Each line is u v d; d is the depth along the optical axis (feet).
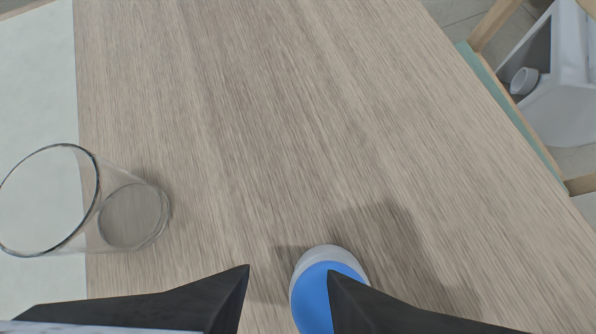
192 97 0.987
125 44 1.126
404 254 0.720
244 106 0.945
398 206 0.764
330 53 0.976
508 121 0.807
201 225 0.818
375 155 0.824
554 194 0.723
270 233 0.784
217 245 0.791
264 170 0.853
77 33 1.188
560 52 2.256
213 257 0.781
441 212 0.744
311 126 0.885
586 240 0.678
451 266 0.696
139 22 1.161
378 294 0.252
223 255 0.779
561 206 0.711
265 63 0.998
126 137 0.964
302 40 1.013
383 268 0.715
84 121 1.013
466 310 0.660
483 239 0.708
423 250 0.717
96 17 1.208
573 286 0.649
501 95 1.825
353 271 0.402
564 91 2.232
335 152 0.844
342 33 1.000
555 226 0.697
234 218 0.812
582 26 2.311
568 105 2.381
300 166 0.842
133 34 1.140
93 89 1.063
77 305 0.176
